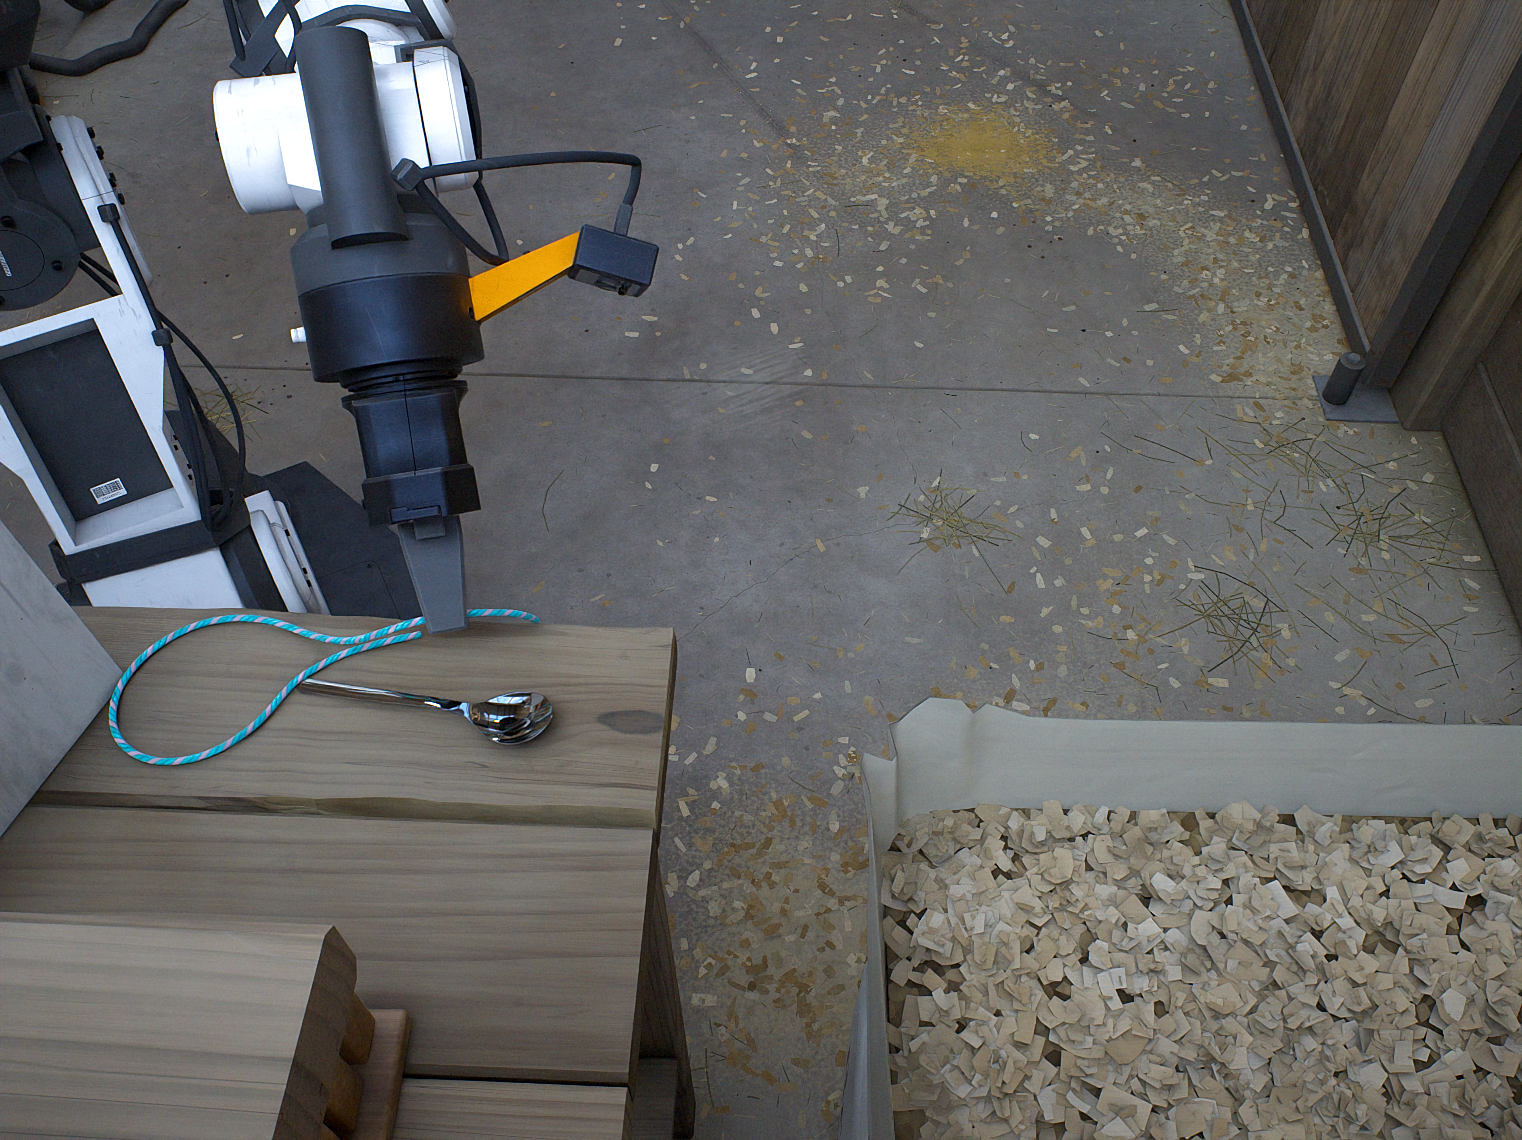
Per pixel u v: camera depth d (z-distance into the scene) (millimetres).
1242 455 1970
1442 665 1735
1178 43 2682
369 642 713
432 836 646
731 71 2615
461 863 637
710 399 2041
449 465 634
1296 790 694
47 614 642
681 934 1503
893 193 2367
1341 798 697
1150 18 2742
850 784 1624
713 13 2751
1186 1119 603
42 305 2175
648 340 2125
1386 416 2013
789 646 1752
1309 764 678
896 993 642
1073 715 1686
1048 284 2213
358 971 604
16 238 925
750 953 1489
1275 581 1822
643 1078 1114
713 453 1970
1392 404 2029
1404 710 1692
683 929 1507
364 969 604
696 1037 1431
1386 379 1978
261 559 1059
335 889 628
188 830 647
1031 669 1728
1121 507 1905
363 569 1615
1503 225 1728
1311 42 2267
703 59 2642
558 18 2738
